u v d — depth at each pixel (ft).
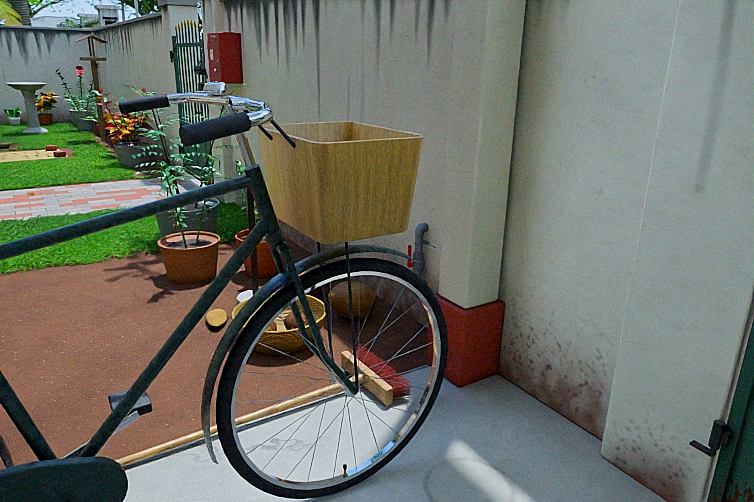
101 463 3.608
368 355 7.030
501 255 6.546
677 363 4.751
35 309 8.559
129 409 3.776
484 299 6.596
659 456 5.036
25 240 3.184
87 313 8.463
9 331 7.865
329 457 5.509
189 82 16.078
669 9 4.574
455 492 5.094
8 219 12.817
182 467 5.332
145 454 5.359
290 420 6.060
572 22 5.361
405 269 4.731
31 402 6.275
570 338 5.986
